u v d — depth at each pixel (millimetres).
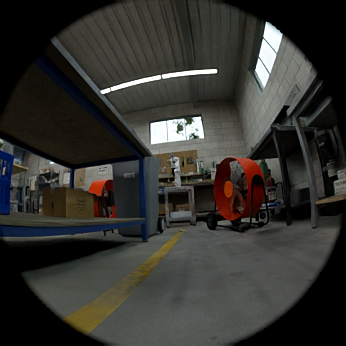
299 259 382
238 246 844
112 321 216
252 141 3562
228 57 2877
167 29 2194
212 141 4391
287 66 1323
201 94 4365
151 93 4243
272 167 2609
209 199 4094
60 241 1021
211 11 1660
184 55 2938
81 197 1070
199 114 4676
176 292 383
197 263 653
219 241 1090
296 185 1786
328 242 376
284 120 1865
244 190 1601
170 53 2851
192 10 1686
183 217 2657
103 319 216
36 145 1007
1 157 317
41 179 5176
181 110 4760
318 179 1244
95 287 380
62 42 1849
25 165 5875
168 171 4416
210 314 245
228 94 4329
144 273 556
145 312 272
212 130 4457
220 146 4323
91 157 1454
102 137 1091
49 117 720
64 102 640
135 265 659
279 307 184
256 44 1957
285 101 1689
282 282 287
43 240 918
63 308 209
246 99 3369
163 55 2902
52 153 1225
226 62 3066
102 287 390
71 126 875
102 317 223
